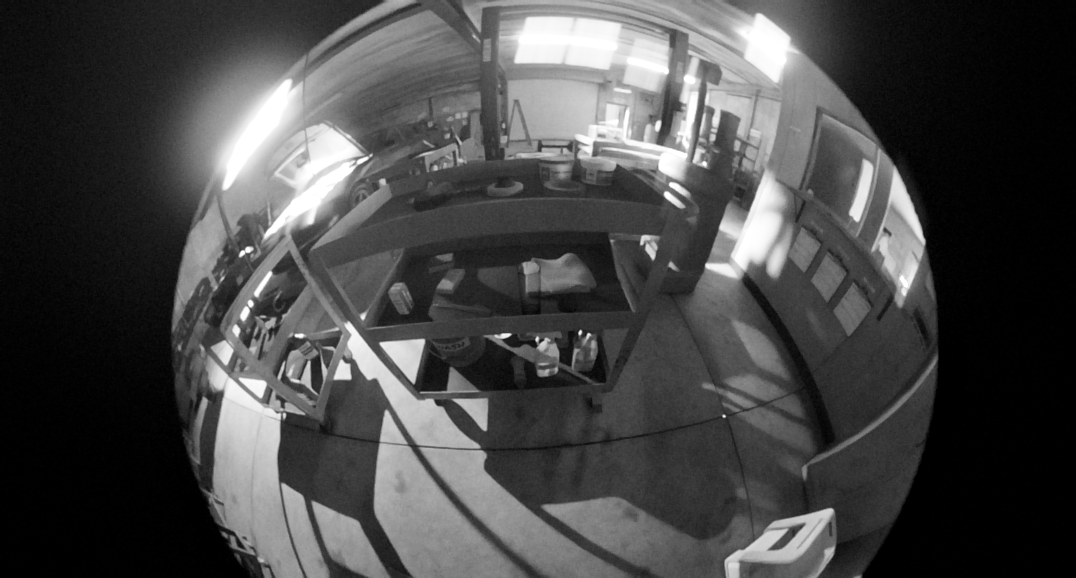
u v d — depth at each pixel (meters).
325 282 0.378
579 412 1.026
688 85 3.892
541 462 0.890
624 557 0.645
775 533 0.495
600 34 1.943
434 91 4.940
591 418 1.009
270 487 0.491
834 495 0.410
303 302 0.678
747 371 1.161
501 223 0.373
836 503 0.369
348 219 0.425
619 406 1.045
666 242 0.418
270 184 2.123
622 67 4.352
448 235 0.375
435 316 0.639
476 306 0.664
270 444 0.665
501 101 6.070
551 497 0.804
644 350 1.237
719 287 1.643
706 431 0.957
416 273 0.770
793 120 0.479
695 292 1.571
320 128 0.844
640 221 0.386
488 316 0.642
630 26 1.285
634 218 0.381
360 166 1.726
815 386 0.978
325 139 1.095
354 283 1.591
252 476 0.440
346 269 1.748
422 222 0.344
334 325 1.295
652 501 0.783
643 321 0.611
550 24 1.505
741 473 0.808
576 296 0.698
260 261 0.492
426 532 0.664
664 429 0.974
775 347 1.285
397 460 0.834
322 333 1.018
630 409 1.036
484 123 2.655
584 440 0.950
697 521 0.705
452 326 0.567
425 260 0.821
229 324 0.224
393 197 0.611
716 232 1.116
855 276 0.553
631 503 0.784
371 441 0.869
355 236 0.325
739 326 1.387
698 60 0.373
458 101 5.675
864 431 0.363
